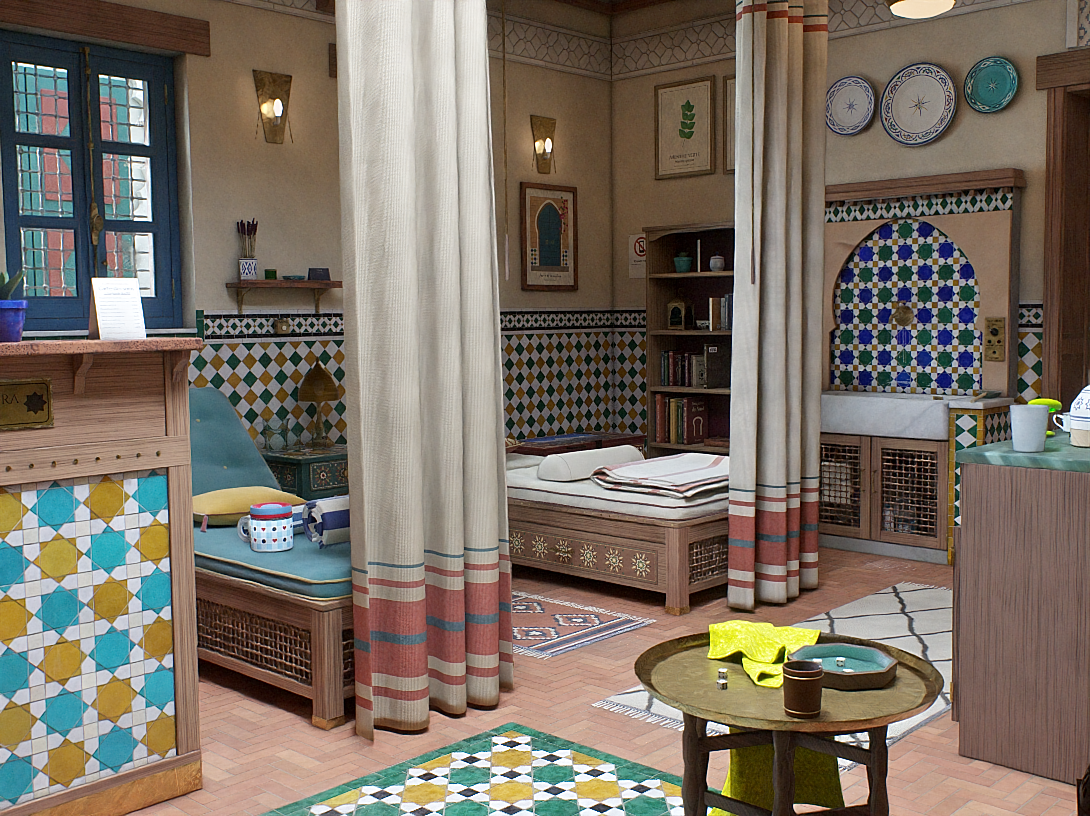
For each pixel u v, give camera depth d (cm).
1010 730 298.2
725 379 652.6
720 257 642.8
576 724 334.0
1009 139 546.9
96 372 268.8
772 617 447.4
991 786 288.2
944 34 565.2
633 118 698.3
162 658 284.0
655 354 671.4
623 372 715.6
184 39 503.1
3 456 253.9
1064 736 289.0
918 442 541.3
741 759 259.7
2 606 256.0
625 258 709.1
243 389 532.6
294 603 339.1
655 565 458.6
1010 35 543.8
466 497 343.7
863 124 593.7
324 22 556.5
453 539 334.8
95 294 270.1
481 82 334.1
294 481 508.4
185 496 285.7
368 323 323.3
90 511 269.4
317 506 358.7
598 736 324.5
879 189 579.6
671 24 675.2
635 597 481.2
